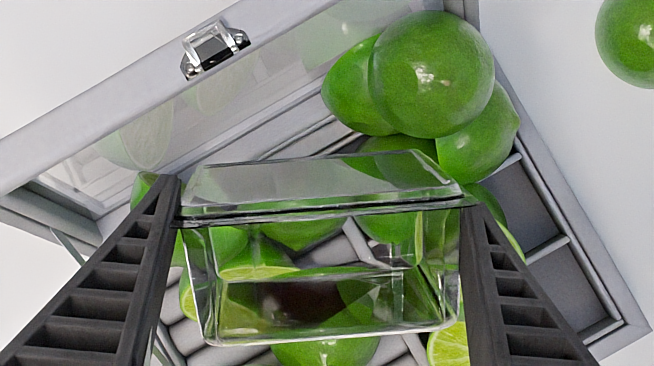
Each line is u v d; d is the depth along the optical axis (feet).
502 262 1.015
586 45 2.104
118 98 1.552
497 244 1.026
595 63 2.103
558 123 2.104
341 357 1.926
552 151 2.103
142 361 0.886
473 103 1.803
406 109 1.798
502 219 1.996
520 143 2.014
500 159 1.928
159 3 2.131
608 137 2.100
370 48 1.865
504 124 1.908
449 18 1.814
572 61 2.104
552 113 2.104
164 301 2.061
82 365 0.840
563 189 2.003
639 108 2.099
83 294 0.909
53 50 2.136
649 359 2.093
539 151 2.005
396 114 1.814
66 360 0.839
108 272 0.941
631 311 1.996
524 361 0.879
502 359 0.878
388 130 1.911
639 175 2.098
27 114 2.137
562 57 2.105
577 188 2.101
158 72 1.550
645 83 2.065
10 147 1.558
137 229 1.012
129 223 1.002
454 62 1.777
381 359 2.049
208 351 2.061
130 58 2.131
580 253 2.008
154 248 0.971
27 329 0.863
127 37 2.132
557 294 2.081
